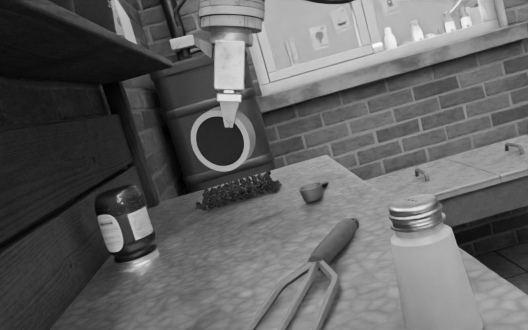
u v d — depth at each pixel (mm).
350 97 2460
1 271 588
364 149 2496
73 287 766
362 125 2480
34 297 645
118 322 617
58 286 718
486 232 2566
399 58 2392
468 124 2496
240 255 742
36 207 719
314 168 1267
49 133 840
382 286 513
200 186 1986
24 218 676
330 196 940
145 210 835
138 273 797
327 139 2481
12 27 496
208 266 733
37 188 739
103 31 690
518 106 2497
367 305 482
